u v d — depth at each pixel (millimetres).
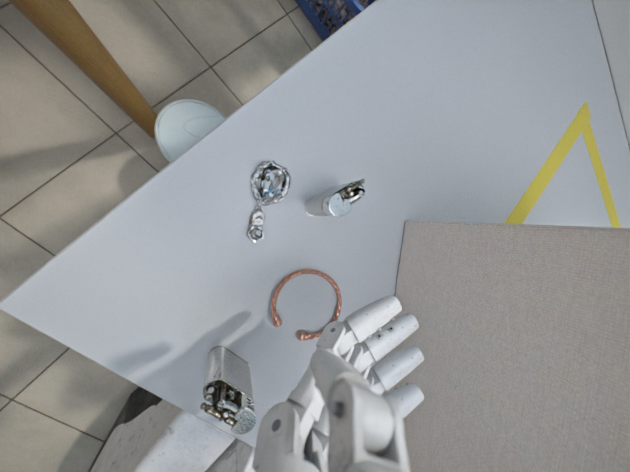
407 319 124
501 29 287
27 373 672
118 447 572
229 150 177
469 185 284
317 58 198
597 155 409
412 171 248
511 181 316
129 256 158
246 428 143
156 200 161
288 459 70
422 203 256
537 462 126
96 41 398
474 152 283
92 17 671
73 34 358
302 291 209
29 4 302
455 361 177
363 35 214
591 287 116
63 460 718
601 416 107
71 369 711
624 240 108
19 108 628
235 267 185
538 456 126
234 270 185
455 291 184
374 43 219
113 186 720
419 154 250
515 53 301
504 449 141
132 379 163
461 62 264
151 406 612
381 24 220
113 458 555
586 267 118
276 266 198
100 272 152
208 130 598
